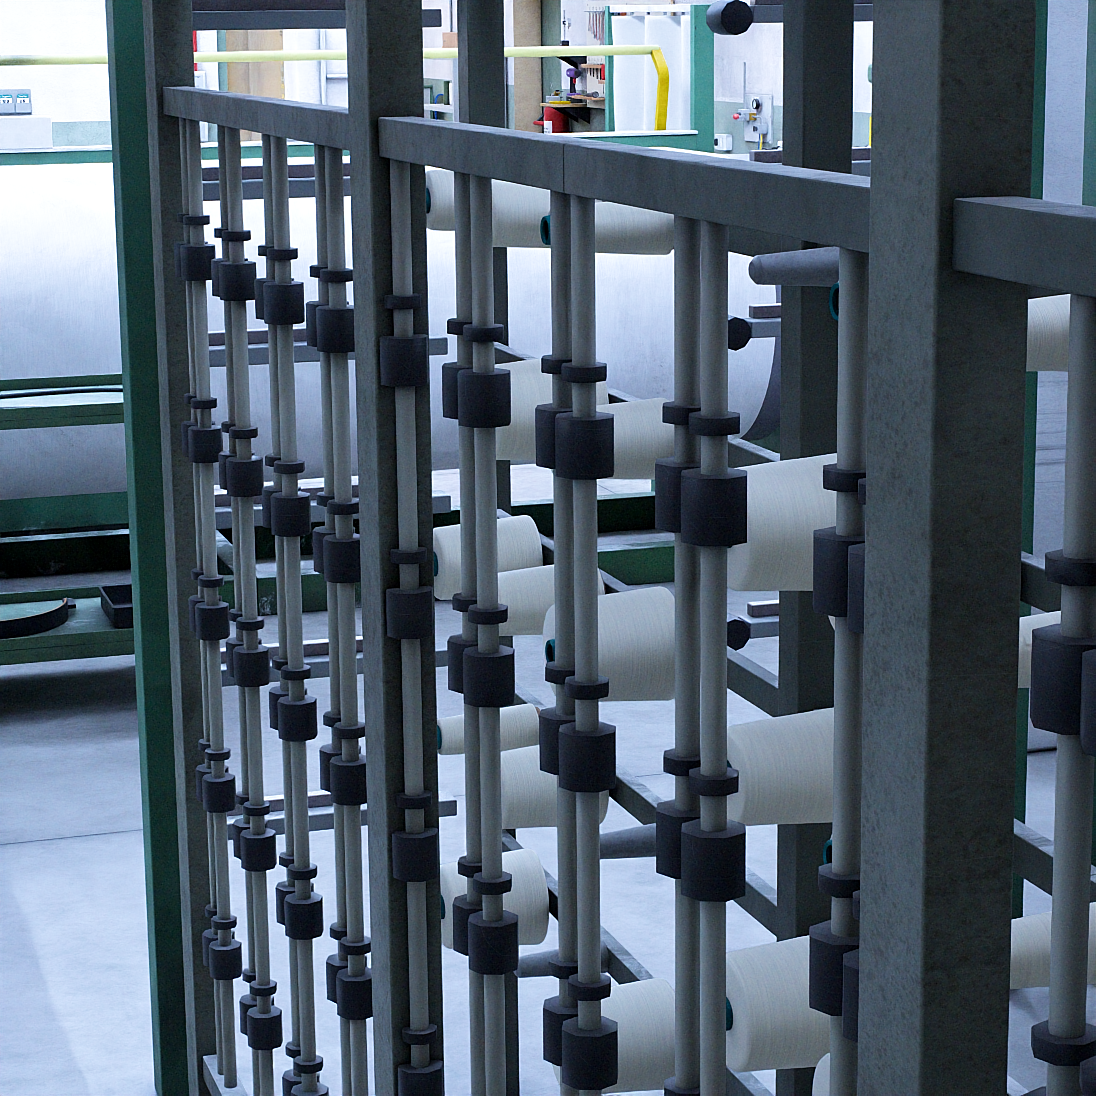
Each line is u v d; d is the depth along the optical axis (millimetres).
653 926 5201
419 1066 2855
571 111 16438
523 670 7229
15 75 12485
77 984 4925
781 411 2931
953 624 1500
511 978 4334
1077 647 1366
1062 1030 1425
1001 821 1535
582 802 2213
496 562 2458
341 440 2991
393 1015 2850
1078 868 1405
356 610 7978
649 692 3319
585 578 2172
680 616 1948
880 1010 1600
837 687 1676
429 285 7850
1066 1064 1420
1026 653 2160
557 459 2151
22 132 8563
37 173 7774
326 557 3017
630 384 8137
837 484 1638
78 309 7529
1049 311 2113
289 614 3320
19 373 7501
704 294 1849
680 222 1887
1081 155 6097
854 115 12724
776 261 2669
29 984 4928
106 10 4052
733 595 8122
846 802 1688
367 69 2640
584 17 16442
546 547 3871
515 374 3504
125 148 4039
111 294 7561
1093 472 1360
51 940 5161
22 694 7035
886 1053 1596
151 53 3864
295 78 12639
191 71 3864
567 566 2223
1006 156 1452
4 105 12482
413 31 2645
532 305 7948
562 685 2245
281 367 3254
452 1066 4522
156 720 4232
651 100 9792
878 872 1587
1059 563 1368
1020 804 4776
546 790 3615
